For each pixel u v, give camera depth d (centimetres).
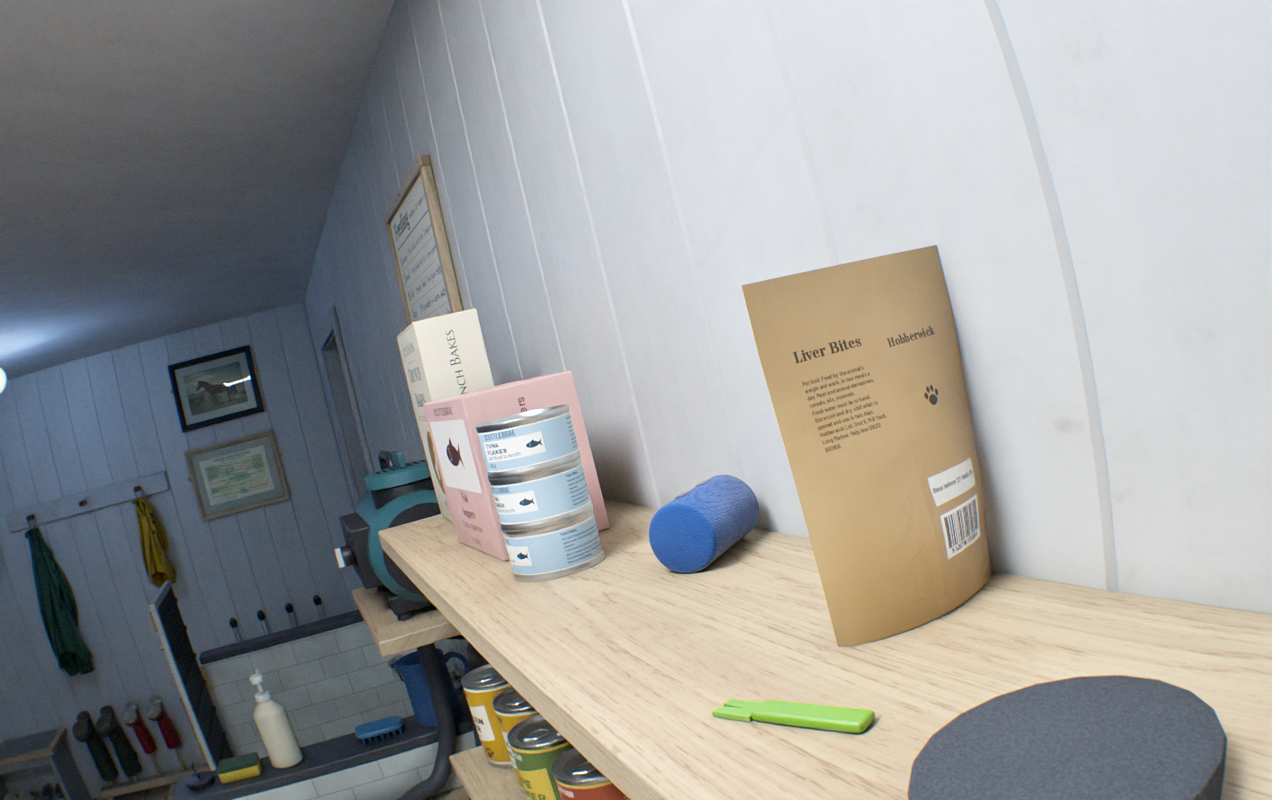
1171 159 25.3
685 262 60.5
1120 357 30.0
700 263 58.7
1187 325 26.6
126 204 176.3
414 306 149.5
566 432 59.9
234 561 418.9
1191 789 15.5
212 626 413.1
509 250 95.8
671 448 70.3
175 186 177.1
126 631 393.9
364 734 169.1
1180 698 19.5
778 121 46.4
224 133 154.8
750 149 49.7
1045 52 28.9
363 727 172.7
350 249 218.6
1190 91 23.5
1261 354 23.8
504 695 90.2
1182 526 28.6
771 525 58.8
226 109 142.4
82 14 87.8
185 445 410.1
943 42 33.7
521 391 68.9
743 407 58.4
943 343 37.6
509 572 64.0
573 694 37.5
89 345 356.4
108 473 393.1
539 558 59.2
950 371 37.6
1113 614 30.1
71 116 117.4
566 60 69.5
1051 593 34.3
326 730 264.2
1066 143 29.6
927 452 35.8
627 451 79.0
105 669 387.9
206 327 414.9
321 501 437.9
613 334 75.2
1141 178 26.8
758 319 34.3
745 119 49.2
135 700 393.6
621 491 82.8
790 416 34.6
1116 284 29.3
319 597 422.5
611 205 69.0
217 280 306.5
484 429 59.2
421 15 107.3
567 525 59.4
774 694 32.7
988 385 37.4
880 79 38.1
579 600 52.6
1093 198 29.2
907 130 37.6
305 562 433.7
